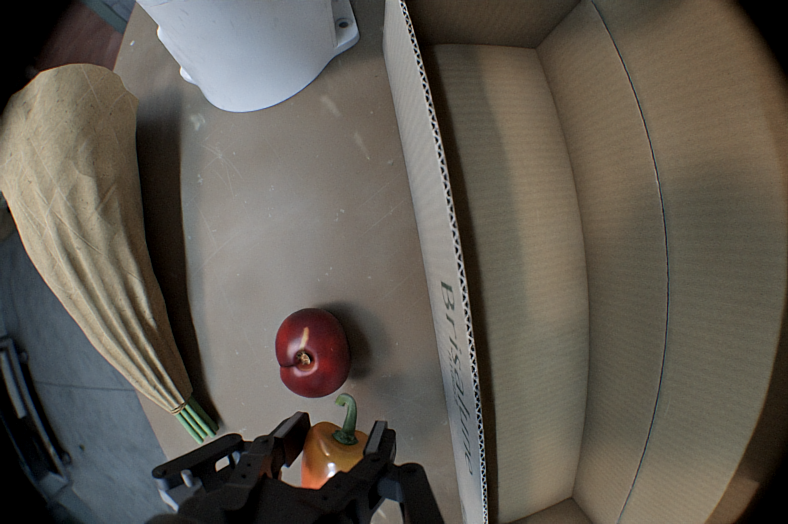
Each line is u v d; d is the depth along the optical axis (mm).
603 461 233
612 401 227
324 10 157
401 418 256
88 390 1020
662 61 106
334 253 236
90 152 115
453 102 229
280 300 235
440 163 134
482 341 252
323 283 237
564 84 212
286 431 145
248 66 162
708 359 121
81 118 98
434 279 203
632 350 200
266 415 243
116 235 149
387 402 253
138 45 182
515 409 263
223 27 115
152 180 210
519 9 166
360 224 236
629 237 190
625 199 186
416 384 253
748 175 77
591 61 167
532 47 227
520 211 244
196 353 230
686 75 94
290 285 235
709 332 121
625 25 117
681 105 108
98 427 1043
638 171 164
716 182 102
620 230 200
